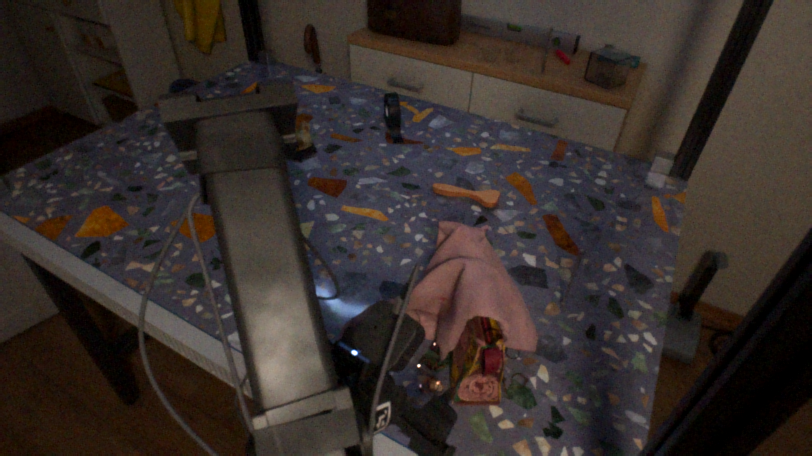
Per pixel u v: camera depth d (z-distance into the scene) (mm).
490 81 1348
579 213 914
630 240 857
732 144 1394
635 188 984
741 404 290
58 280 1093
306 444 272
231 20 2114
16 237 824
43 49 2463
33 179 955
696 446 328
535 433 577
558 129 1327
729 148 1405
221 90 1292
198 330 685
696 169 1487
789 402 271
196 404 1439
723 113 1361
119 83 2441
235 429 1383
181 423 364
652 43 1353
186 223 861
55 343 1589
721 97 890
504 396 614
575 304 738
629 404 609
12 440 1330
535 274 786
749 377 275
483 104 1400
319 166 1016
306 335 291
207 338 674
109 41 2330
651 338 690
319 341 293
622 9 1343
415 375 635
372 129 1145
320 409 281
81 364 1530
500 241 846
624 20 1356
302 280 297
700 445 325
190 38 2078
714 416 304
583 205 934
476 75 1359
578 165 1046
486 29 1515
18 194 915
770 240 1492
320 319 298
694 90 1366
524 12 1481
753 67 1262
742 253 1561
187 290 738
